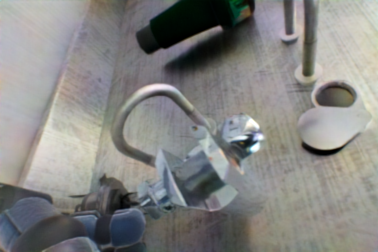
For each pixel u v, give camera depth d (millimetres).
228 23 185
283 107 146
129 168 192
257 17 197
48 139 179
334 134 112
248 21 200
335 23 155
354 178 111
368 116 108
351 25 149
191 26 193
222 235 129
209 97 183
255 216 125
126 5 362
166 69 229
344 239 102
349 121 111
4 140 163
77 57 231
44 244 61
